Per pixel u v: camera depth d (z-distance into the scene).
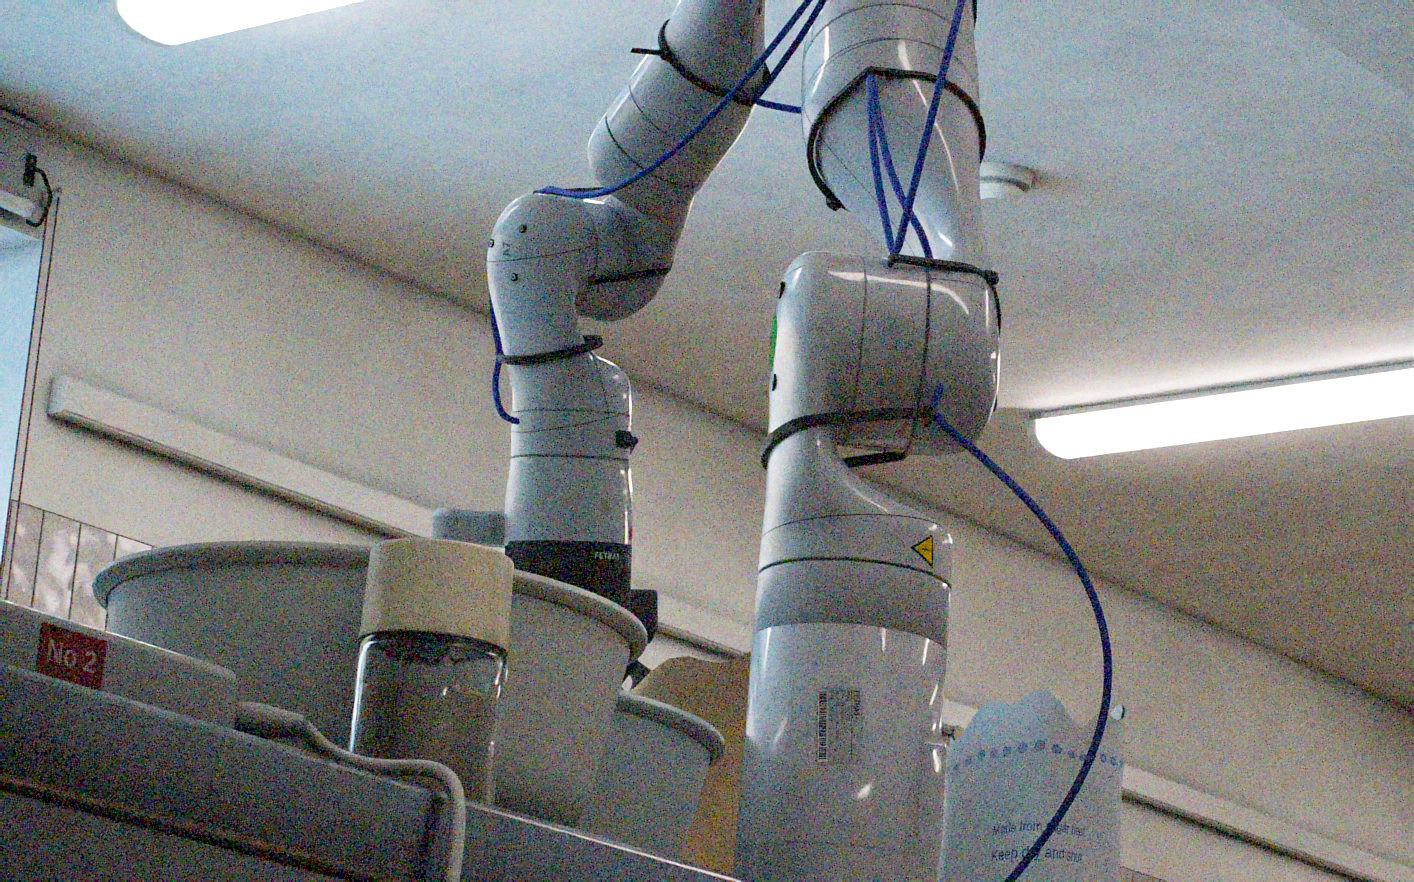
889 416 1.933
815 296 1.944
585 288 2.414
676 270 7.057
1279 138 6.239
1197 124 6.206
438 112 6.383
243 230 6.918
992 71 6.053
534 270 2.398
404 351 7.206
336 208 6.863
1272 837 9.295
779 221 6.771
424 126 6.448
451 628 1.604
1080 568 1.920
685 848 2.235
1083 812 2.224
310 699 1.684
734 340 7.423
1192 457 7.951
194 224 6.827
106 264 6.661
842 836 1.879
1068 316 7.153
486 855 1.548
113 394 6.593
